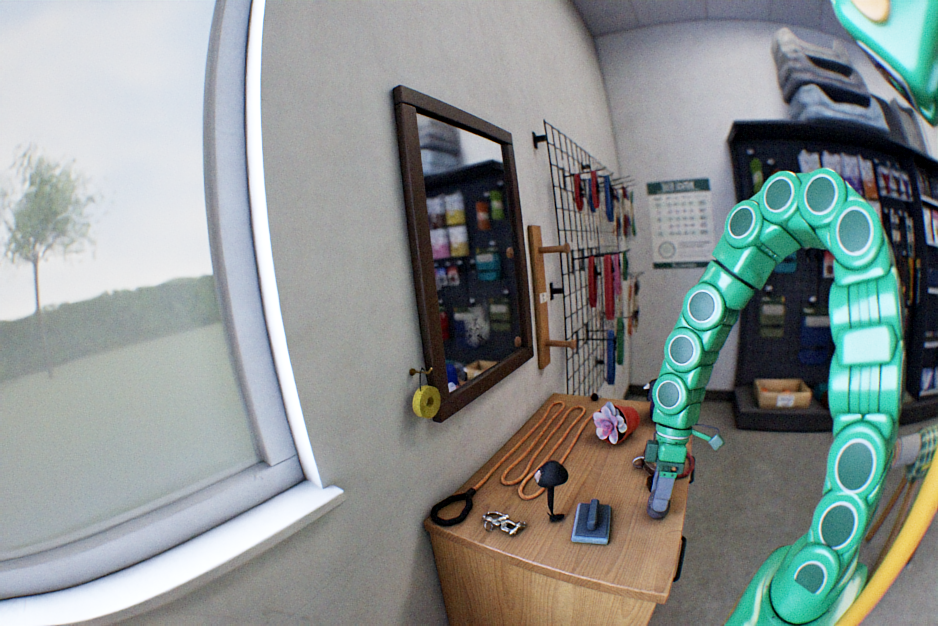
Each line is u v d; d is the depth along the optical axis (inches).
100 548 9.64
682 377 20.92
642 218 98.99
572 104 61.58
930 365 30.99
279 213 17.33
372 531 22.51
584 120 68.38
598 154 77.03
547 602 21.20
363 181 21.88
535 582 21.47
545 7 54.41
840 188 9.60
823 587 6.37
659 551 18.89
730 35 64.60
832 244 10.29
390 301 24.15
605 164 83.18
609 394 84.03
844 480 7.99
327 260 19.98
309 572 18.10
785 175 13.60
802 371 74.61
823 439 56.81
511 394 38.91
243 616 13.99
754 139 70.71
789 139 63.58
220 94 15.31
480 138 32.44
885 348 6.82
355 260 21.65
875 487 5.97
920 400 30.23
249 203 17.73
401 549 24.82
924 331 31.29
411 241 25.19
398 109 23.38
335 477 20.28
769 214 14.82
